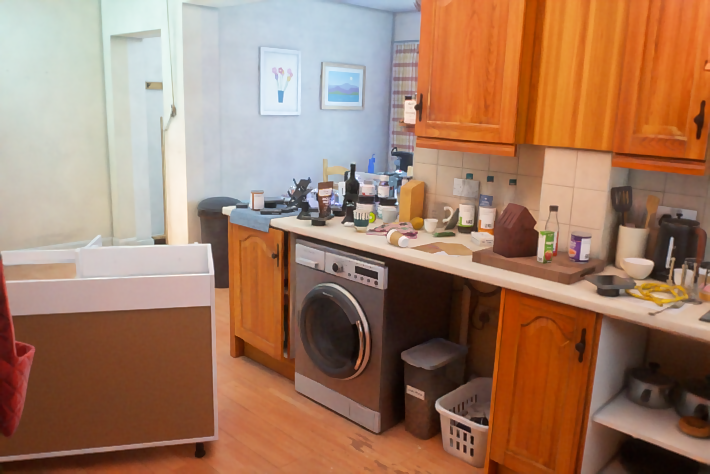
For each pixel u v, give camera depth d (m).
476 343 3.095
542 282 2.161
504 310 2.248
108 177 5.851
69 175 5.579
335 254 2.823
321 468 2.548
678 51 1.956
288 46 5.400
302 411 3.013
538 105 2.428
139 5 5.001
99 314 2.315
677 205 2.325
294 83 5.510
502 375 2.293
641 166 2.106
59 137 5.453
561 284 2.144
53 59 5.293
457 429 2.695
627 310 1.905
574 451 2.125
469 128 2.555
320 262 2.896
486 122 2.503
